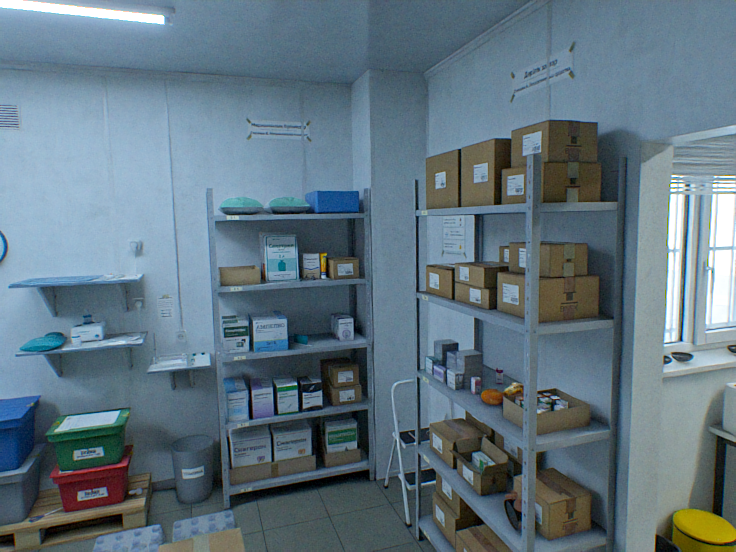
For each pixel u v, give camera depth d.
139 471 3.340
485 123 2.659
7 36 2.514
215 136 3.289
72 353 3.143
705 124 1.516
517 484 2.090
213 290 2.990
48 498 3.047
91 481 2.900
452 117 2.993
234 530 1.675
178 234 3.275
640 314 1.808
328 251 3.611
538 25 2.214
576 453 2.131
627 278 1.826
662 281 1.826
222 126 3.297
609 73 1.854
